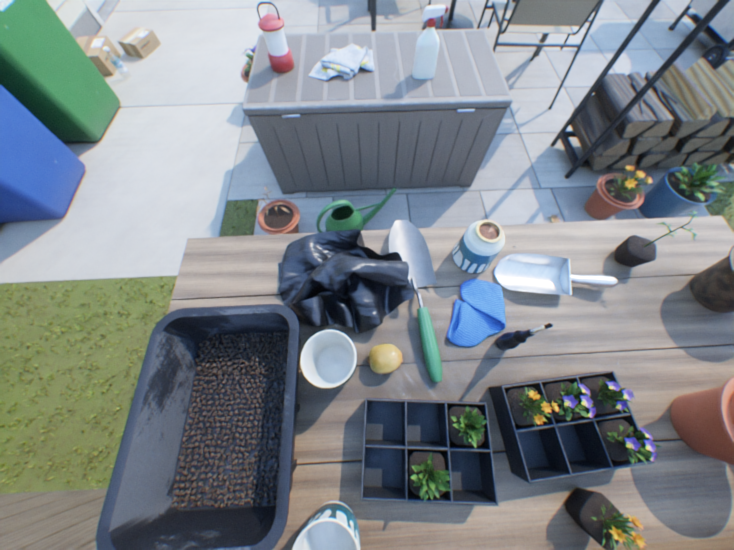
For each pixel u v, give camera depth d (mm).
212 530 346
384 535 390
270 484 409
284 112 1233
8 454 1161
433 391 469
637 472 422
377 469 420
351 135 1367
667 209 1551
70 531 726
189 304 531
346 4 2725
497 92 1254
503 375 479
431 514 400
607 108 1536
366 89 1259
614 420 409
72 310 1424
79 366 1310
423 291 544
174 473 413
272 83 1279
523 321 519
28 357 1326
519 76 2251
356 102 1224
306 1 2748
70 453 1164
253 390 461
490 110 1281
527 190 1759
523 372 482
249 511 389
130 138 1948
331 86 1267
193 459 425
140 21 2596
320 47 1398
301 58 1361
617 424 405
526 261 550
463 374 480
